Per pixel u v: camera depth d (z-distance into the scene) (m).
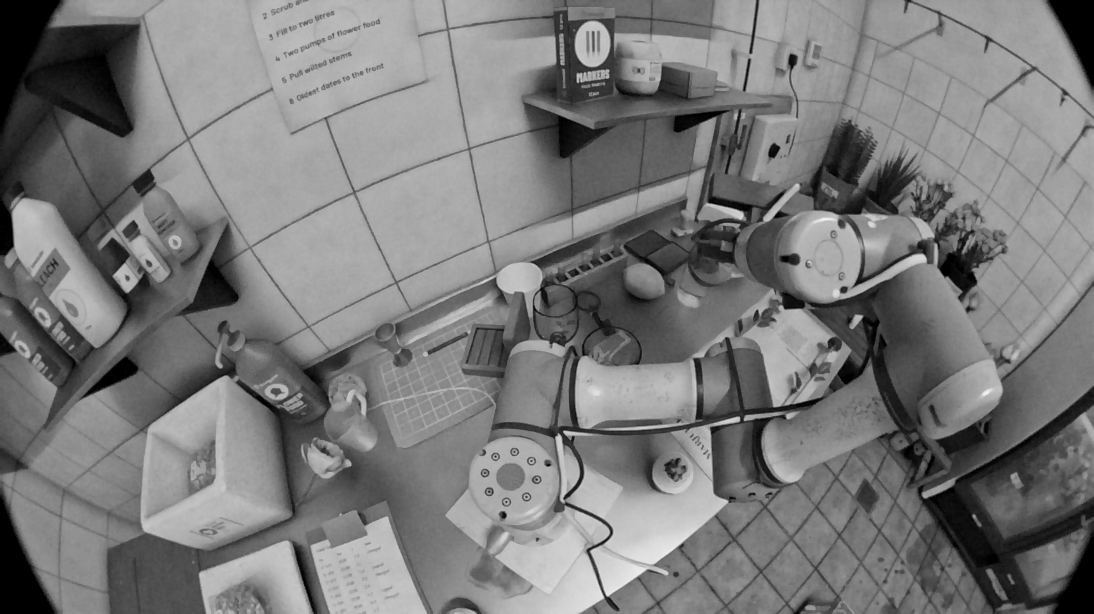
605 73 0.412
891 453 1.075
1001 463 0.421
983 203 0.616
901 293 0.143
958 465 0.693
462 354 0.644
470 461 0.507
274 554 0.342
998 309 0.654
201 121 0.229
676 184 0.844
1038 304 0.419
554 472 0.297
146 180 0.172
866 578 0.732
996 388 0.070
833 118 1.131
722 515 1.088
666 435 0.519
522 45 0.420
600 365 0.384
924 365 0.117
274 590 0.299
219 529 0.314
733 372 0.310
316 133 0.350
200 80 0.196
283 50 0.247
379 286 0.576
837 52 0.804
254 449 0.407
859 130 1.003
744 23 0.557
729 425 0.289
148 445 0.299
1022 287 0.501
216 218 0.318
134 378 0.306
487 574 0.386
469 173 0.533
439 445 0.526
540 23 0.404
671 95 0.470
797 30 0.639
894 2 0.539
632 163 0.713
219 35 0.177
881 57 0.774
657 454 0.499
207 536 0.302
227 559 0.329
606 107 0.408
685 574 0.954
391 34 0.315
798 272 0.174
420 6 0.307
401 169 0.462
